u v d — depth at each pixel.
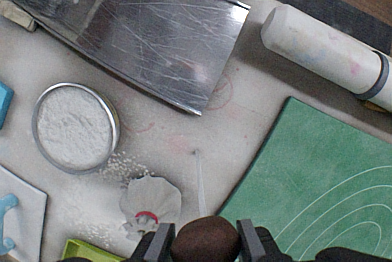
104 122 0.180
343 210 0.142
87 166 0.166
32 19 0.226
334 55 0.157
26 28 0.225
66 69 0.219
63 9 0.225
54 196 0.171
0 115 0.192
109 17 0.220
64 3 0.227
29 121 0.200
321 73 0.168
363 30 1.054
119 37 0.213
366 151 0.163
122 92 0.210
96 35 0.214
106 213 0.165
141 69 0.202
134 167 0.184
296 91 0.202
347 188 0.151
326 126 0.178
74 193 0.173
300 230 0.140
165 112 0.202
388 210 0.128
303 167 0.167
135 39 0.211
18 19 0.214
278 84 0.206
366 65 0.150
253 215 0.153
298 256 0.127
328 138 0.174
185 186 0.176
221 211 0.159
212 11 0.217
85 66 0.220
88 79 0.215
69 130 0.180
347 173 0.158
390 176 0.146
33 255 0.131
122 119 0.201
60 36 0.211
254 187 0.164
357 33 1.051
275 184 0.163
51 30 0.213
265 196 0.160
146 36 0.212
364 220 0.131
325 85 0.201
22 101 0.208
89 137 0.177
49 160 0.164
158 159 0.187
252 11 0.232
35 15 0.224
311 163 0.167
